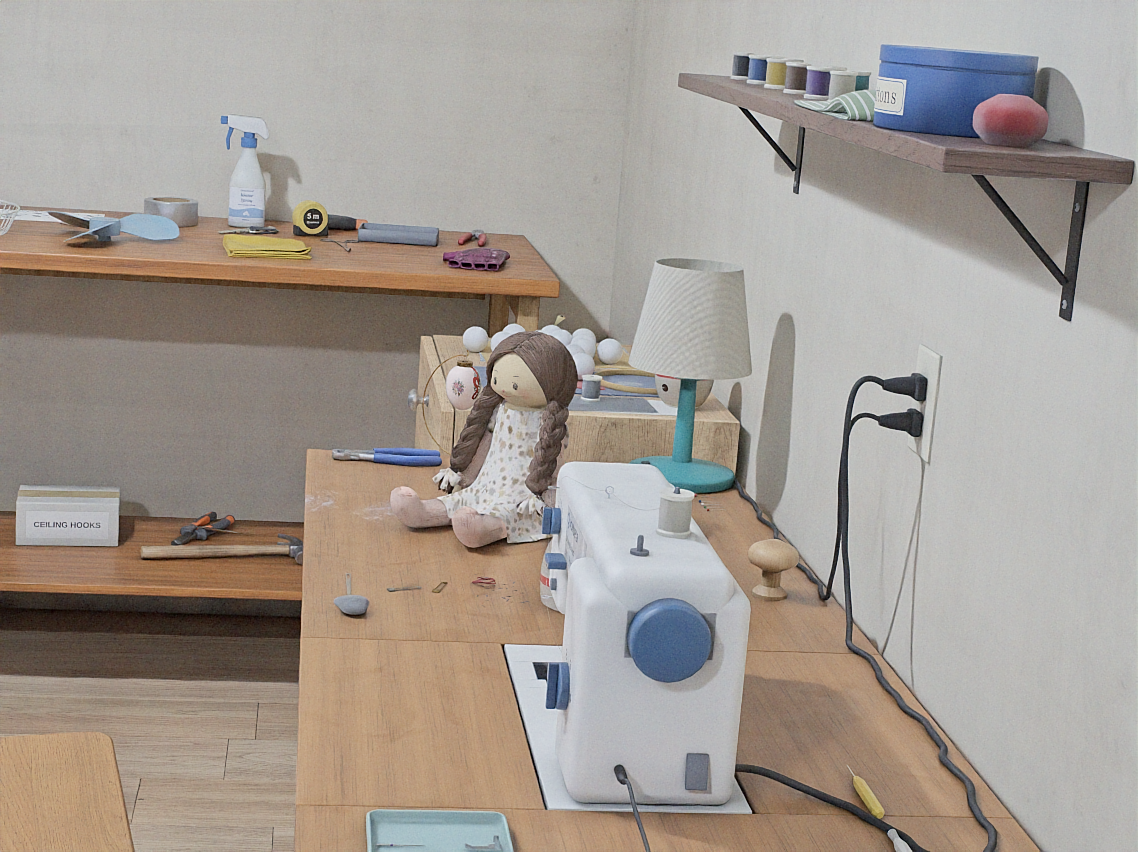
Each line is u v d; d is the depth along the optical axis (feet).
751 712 6.017
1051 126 5.762
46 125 13.208
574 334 10.798
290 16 13.238
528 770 5.442
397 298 13.769
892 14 7.412
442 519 7.751
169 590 12.131
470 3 13.363
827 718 6.015
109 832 7.104
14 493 13.757
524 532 7.704
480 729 5.715
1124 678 5.087
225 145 13.383
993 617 6.057
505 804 5.204
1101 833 5.186
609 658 5.127
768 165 9.320
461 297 13.677
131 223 12.034
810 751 5.737
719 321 8.480
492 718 5.807
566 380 7.700
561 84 13.565
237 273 11.455
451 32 13.393
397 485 8.390
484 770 5.419
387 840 4.911
